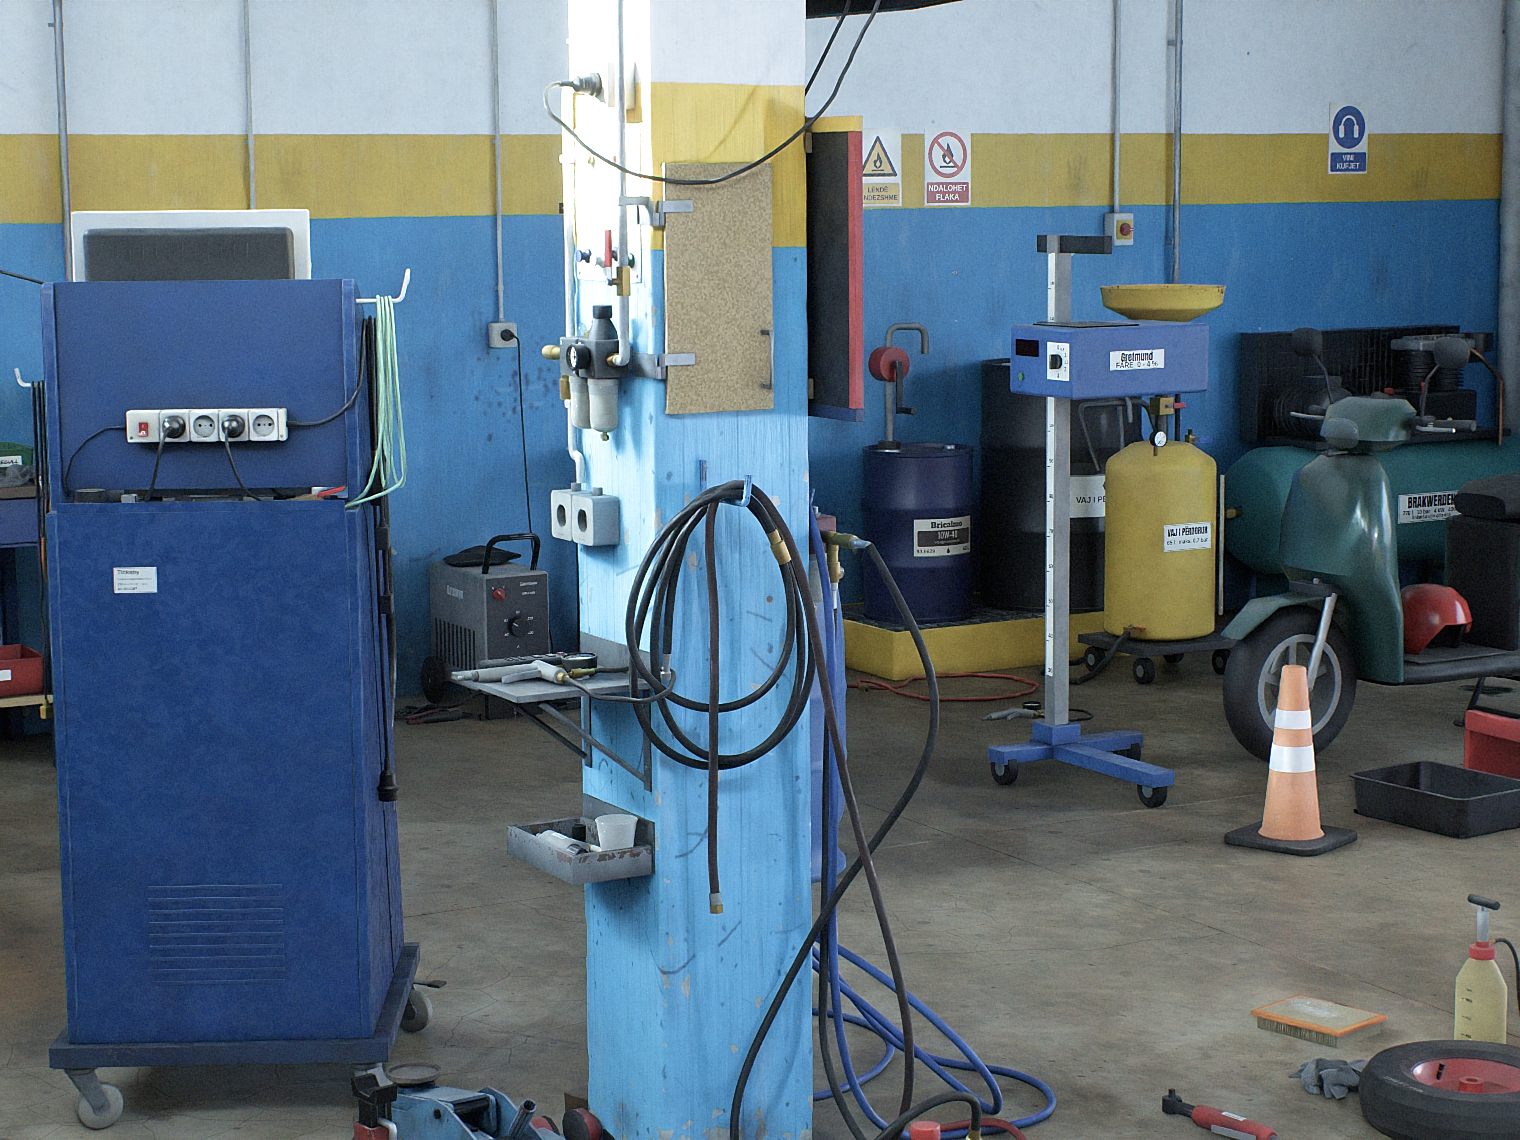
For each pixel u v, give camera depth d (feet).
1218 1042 18.468
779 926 16.066
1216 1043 18.447
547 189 31.332
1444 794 25.311
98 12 28.667
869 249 33.463
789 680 15.906
